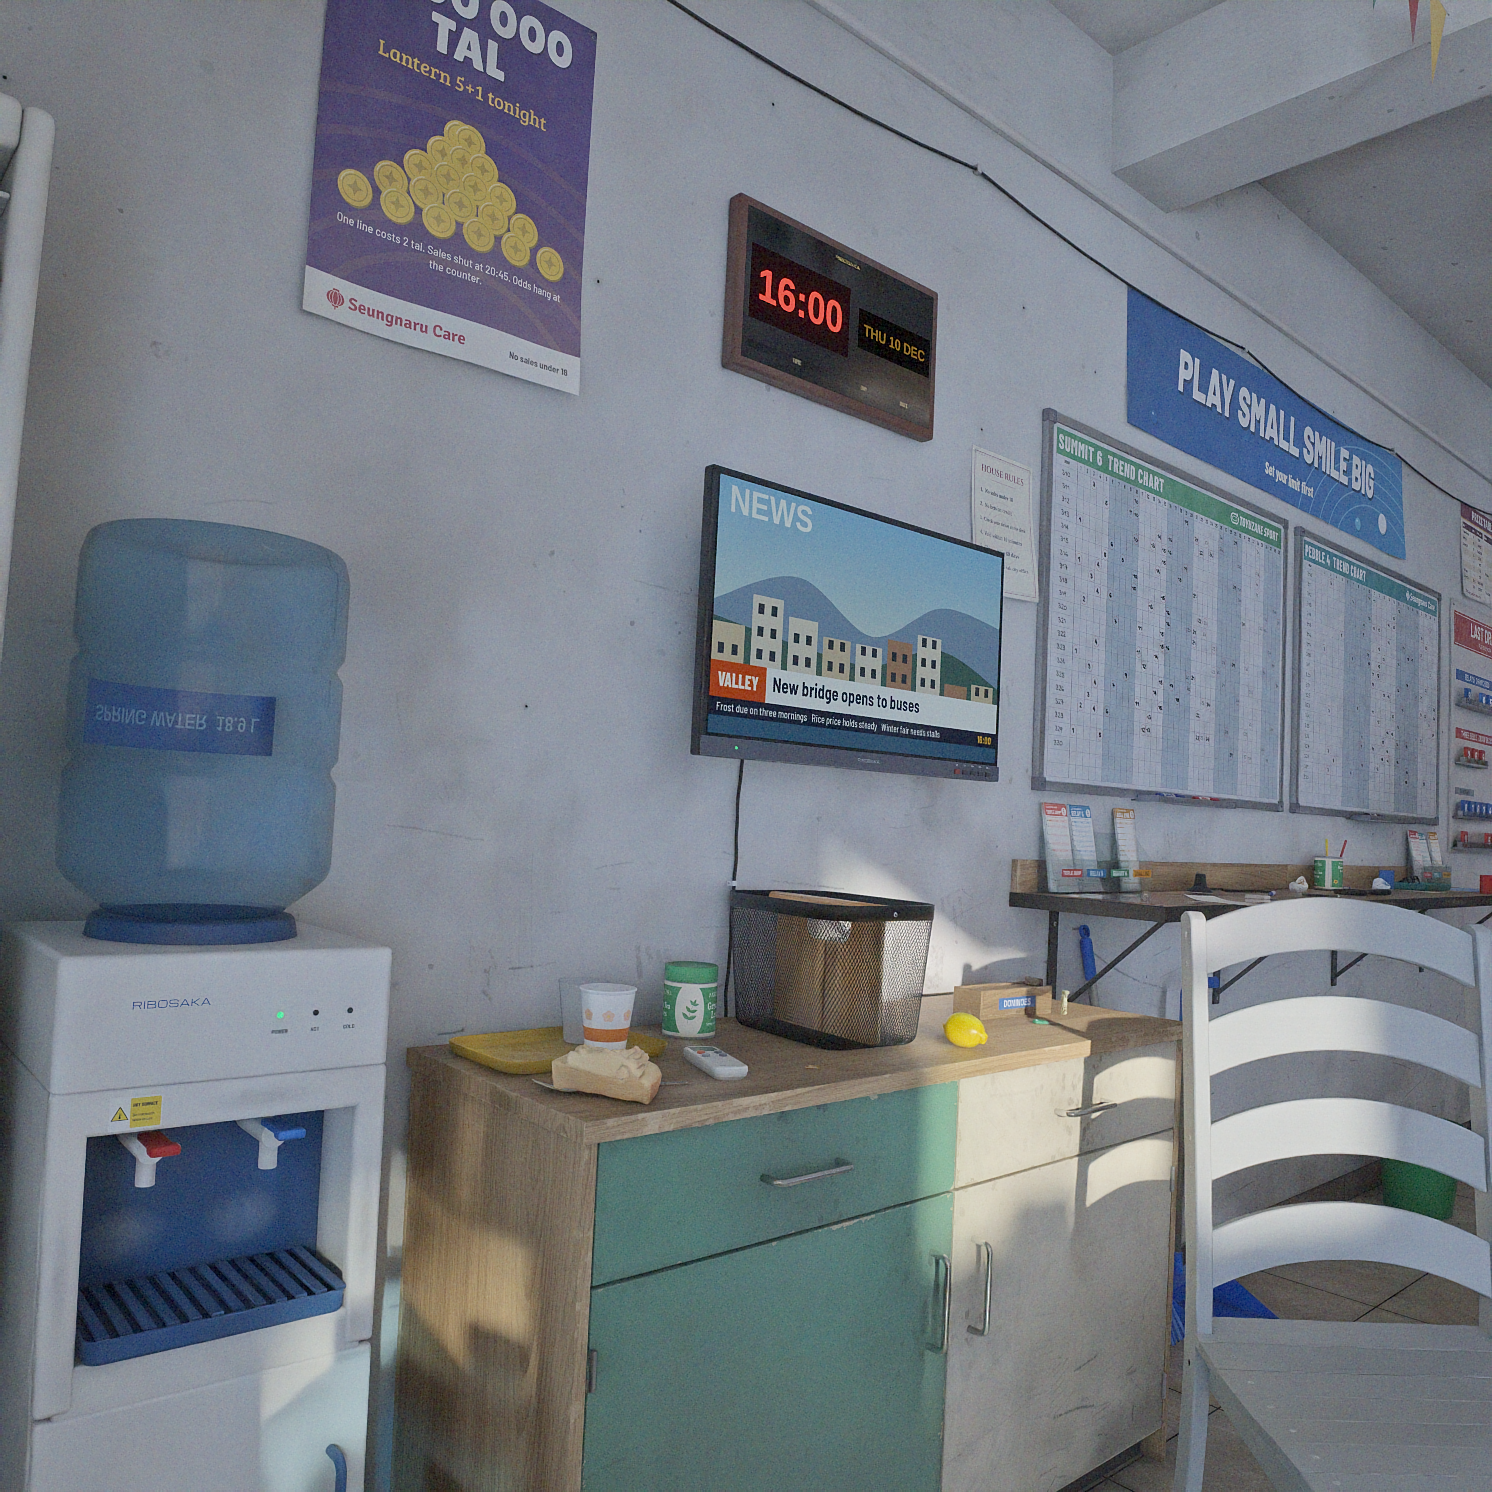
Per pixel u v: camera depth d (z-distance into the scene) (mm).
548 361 1717
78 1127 999
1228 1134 1587
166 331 1378
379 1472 1533
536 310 1708
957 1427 1654
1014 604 2484
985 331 2432
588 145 1779
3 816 1263
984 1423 1695
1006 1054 1714
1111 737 2698
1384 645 3808
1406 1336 1533
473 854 1640
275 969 1114
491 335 1653
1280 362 3361
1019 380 2508
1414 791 3972
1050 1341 1806
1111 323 2757
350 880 1522
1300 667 3368
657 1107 1307
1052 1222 1811
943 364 2339
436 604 1608
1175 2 2585
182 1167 1170
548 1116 1283
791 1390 1440
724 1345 1370
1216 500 3052
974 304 2409
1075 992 2497
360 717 1534
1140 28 2680
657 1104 1320
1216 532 3049
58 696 1300
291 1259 1200
